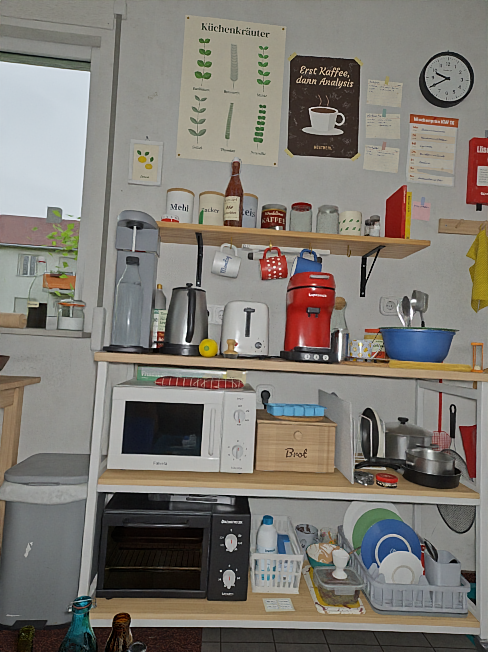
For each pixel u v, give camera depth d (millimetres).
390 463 1318
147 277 1352
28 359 1647
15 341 1647
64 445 1638
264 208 1640
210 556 1249
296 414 1418
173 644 1284
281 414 1404
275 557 1320
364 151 1782
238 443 1284
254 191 1742
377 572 1329
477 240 1761
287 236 1503
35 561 1328
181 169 1727
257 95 1762
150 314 1348
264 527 1361
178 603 1249
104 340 1669
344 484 1278
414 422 1709
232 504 1327
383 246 1558
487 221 1736
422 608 1261
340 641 1339
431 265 1774
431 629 1248
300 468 1356
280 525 1675
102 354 1216
